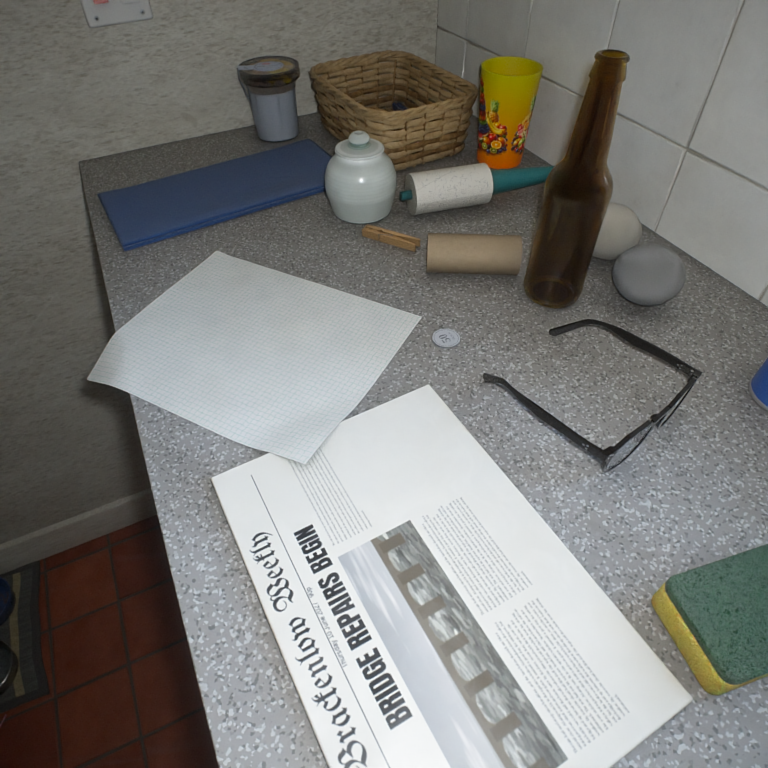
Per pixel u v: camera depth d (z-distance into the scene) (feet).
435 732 0.986
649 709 1.004
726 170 1.822
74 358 3.387
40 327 3.153
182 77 2.631
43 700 3.699
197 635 1.133
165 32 2.476
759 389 1.530
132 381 1.631
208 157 2.663
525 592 1.160
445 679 1.047
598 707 1.009
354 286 1.937
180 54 2.562
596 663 1.061
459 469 1.376
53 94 2.442
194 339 1.756
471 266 1.915
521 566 1.200
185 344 1.740
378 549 1.232
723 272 1.954
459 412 1.537
